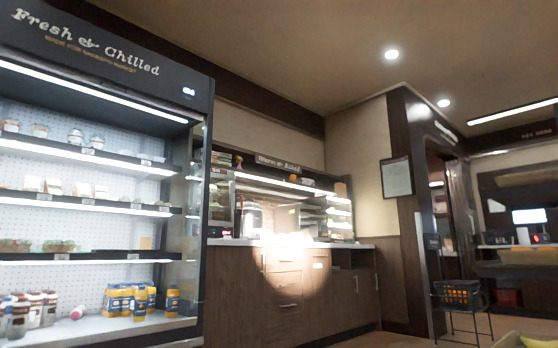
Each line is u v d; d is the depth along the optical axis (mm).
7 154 1819
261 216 2700
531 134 4635
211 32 2805
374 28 2774
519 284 4462
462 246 4577
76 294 1926
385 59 3214
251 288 2222
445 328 3178
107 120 2181
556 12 2611
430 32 2831
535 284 3913
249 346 2120
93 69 1625
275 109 3719
